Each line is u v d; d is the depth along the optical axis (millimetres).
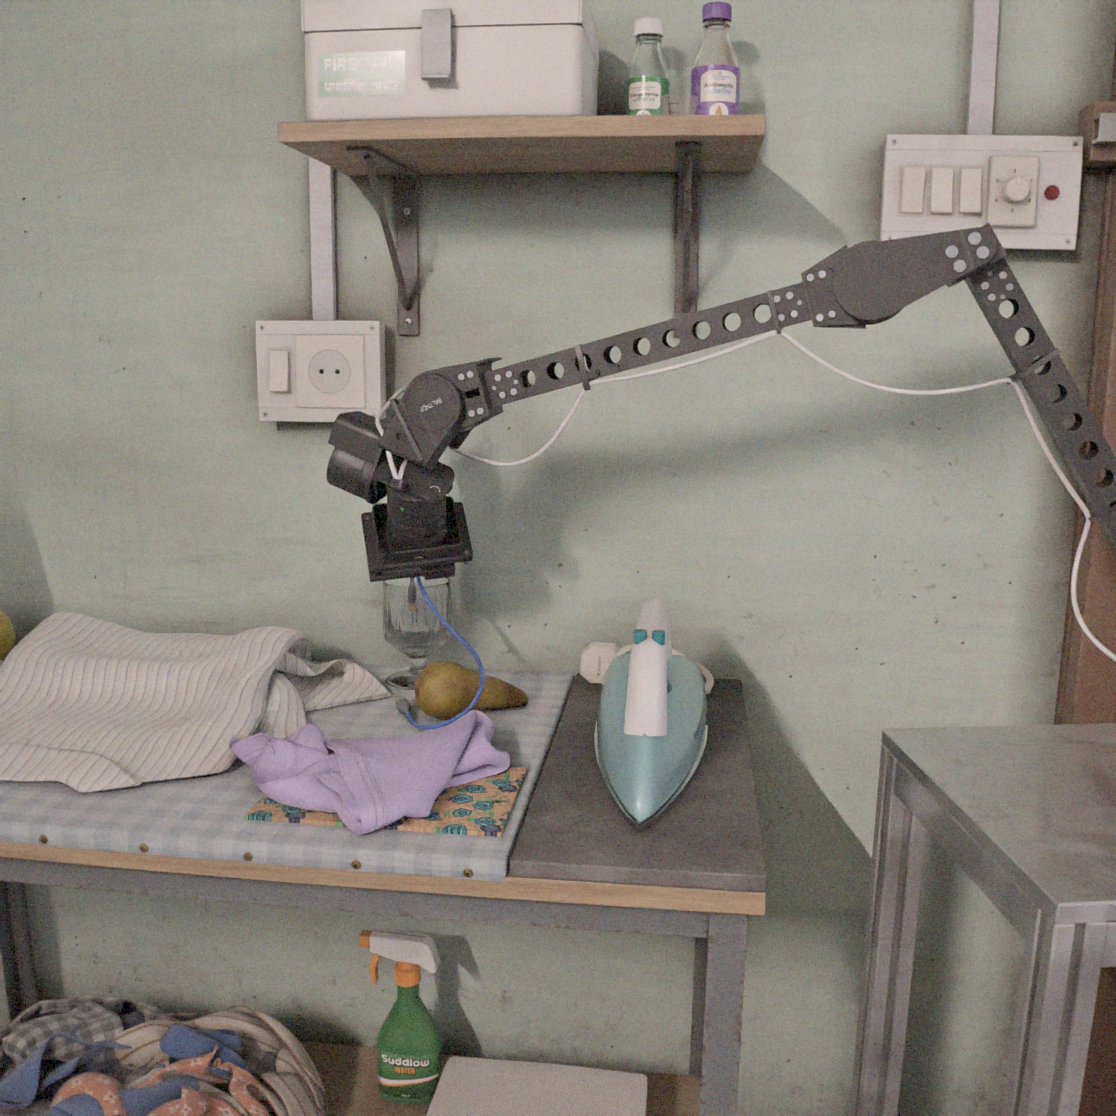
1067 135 1148
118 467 1352
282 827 897
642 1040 1422
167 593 1378
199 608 1376
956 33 1142
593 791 978
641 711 932
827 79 1166
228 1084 1234
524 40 1003
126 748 1024
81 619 1268
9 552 1393
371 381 1256
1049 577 1242
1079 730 1093
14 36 1261
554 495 1293
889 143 1139
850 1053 1391
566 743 1095
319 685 1247
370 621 1352
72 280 1312
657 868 834
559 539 1303
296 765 973
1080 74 1134
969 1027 1364
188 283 1296
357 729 1127
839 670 1294
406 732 1120
